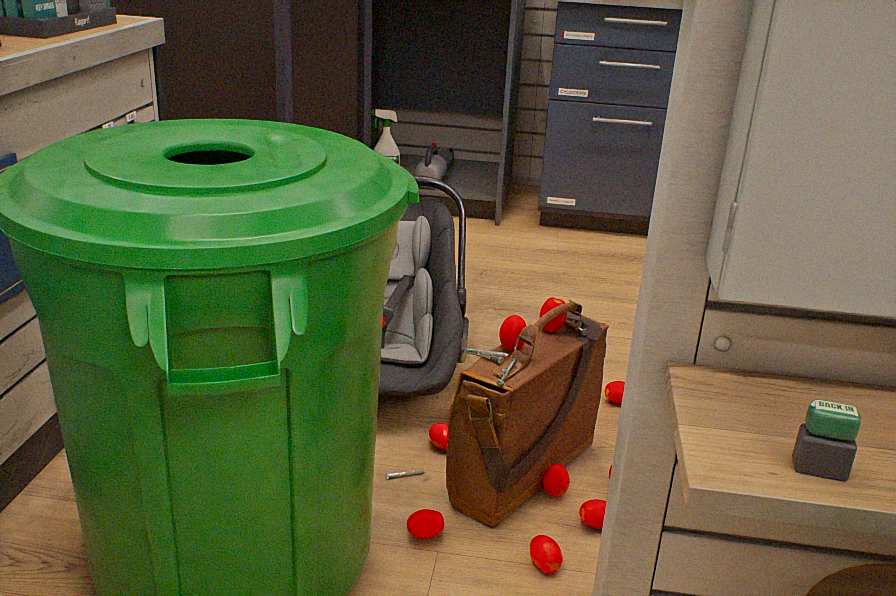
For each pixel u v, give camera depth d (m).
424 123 3.698
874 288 0.777
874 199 0.745
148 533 1.230
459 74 3.532
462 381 1.621
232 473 1.205
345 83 2.581
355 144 1.379
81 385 1.175
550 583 1.544
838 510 0.722
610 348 2.380
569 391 1.730
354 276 1.175
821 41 0.699
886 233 0.755
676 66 0.894
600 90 2.969
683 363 0.943
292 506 1.269
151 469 1.175
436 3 3.431
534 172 3.707
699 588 1.070
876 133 0.722
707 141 0.847
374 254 1.205
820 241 0.766
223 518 1.236
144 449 1.161
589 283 2.784
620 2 2.813
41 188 1.104
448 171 3.493
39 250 1.053
